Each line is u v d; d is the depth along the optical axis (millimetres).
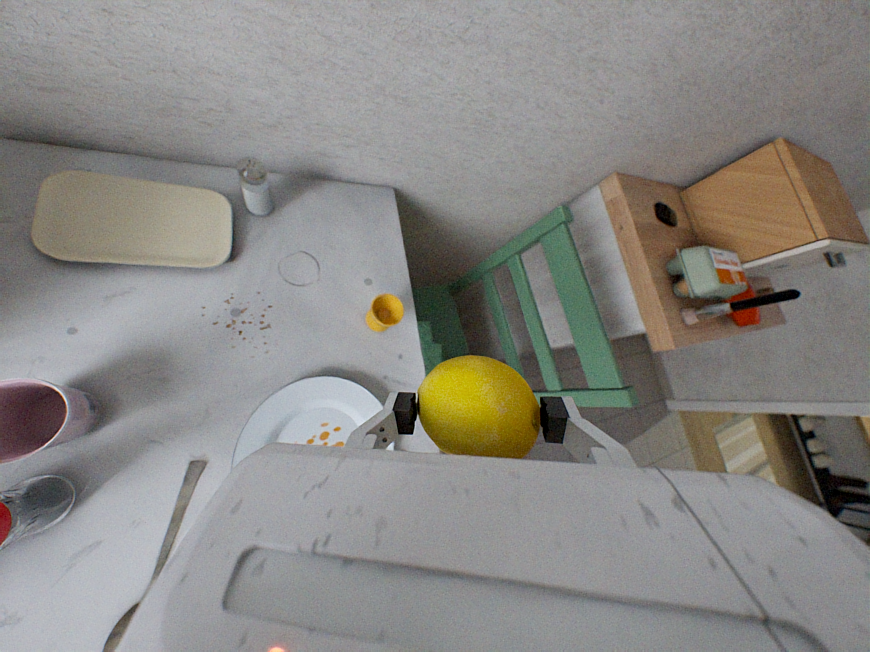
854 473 2267
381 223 507
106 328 329
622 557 75
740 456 2102
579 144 518
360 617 72
